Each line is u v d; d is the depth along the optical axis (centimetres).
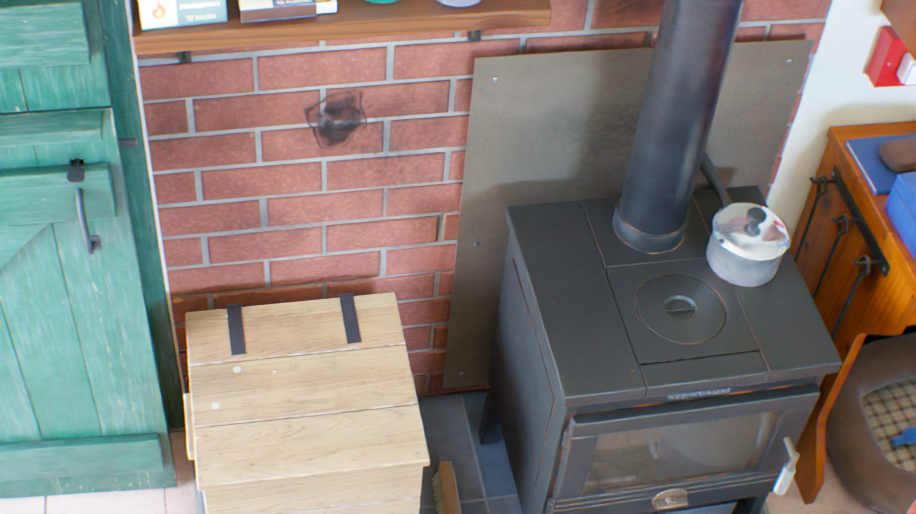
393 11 187.9
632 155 220.0
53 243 210.3
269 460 222.5
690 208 237.6
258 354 238.3
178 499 268.9
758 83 233.3
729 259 221.9
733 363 212.9
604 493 230.4
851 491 275.2
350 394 233.4
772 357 214.3
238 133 223.1
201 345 238.8
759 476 236.7
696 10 190.6
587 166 241.5
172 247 240.7
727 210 225.5
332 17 186.0
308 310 246.3
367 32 187.7
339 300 248.5
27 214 201.7
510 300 242.9
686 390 211.1
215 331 241.3
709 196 240.2
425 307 267.8
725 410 216.5
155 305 249.9
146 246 237.3
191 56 207.4
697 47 195.3
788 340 217.1
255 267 249.1
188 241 240.4
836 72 238.6
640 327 217.0
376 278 258.9
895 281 229.9
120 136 216.3
